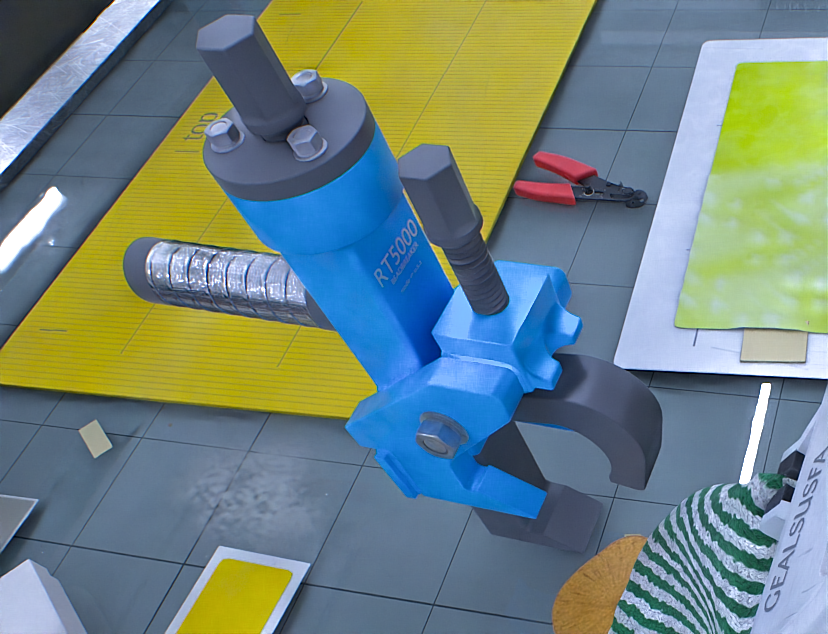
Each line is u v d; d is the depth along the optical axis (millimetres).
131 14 972
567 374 398
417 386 372
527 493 459
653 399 415
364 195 313
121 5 986
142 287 409
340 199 307
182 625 542
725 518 344
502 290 356
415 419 395
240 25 278
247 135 308
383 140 321
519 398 374
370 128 309
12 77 746
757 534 330
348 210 312
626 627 472
